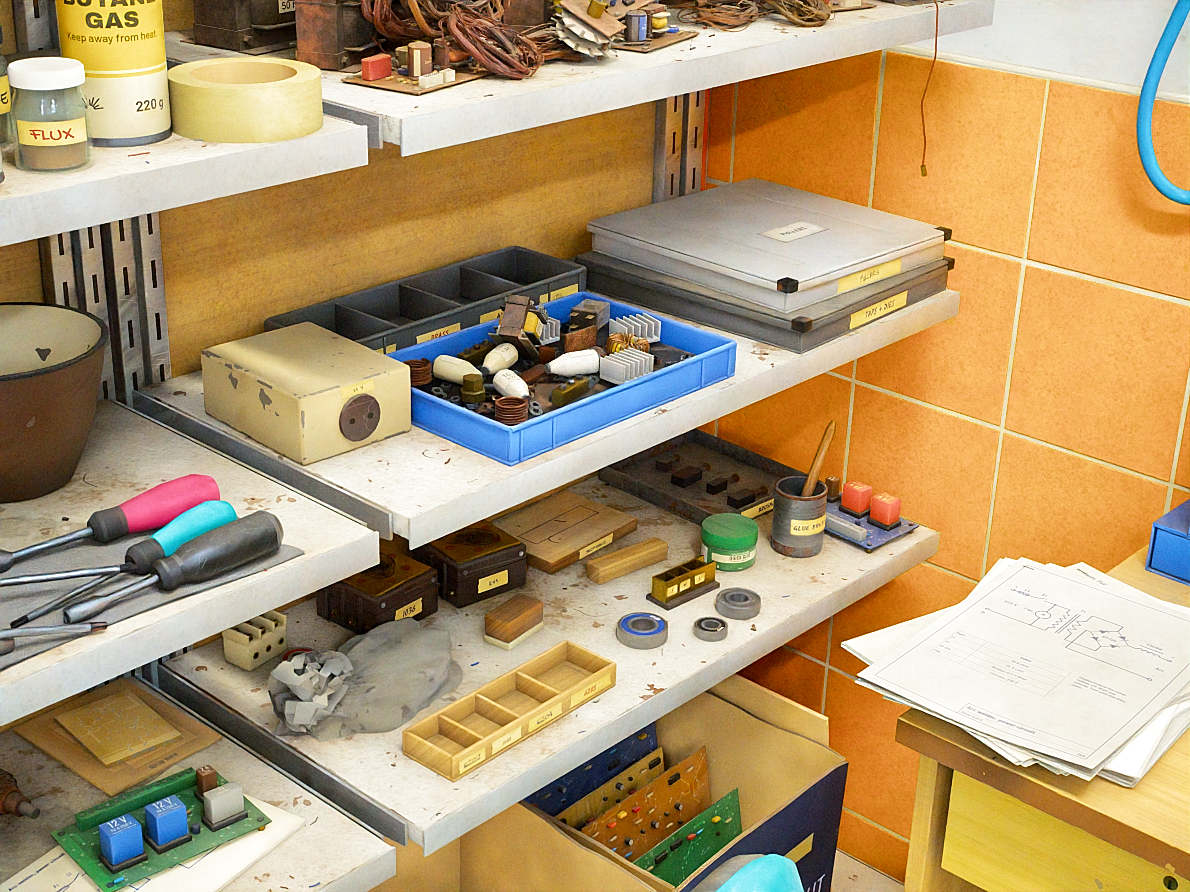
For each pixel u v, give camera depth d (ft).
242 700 5.377
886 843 7.524
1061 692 4.695
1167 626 5.047
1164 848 4.251
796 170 6.823
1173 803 4.388
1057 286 6.180
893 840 7.491
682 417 5.172
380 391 4.806
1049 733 4.503
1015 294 6.307
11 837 4.722
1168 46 5.493
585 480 6.912
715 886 3.569
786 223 6.129
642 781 6.697
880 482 6.981
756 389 5.420
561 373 5.159
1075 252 6.093
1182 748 4.618
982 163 6.246
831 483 6.681
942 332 6.571
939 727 4.681
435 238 5.988
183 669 5.535
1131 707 4.638
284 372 4.783
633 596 6.049
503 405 4.879
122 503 4.261
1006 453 6.528
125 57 3.643
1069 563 6.476
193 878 4.562
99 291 4.987
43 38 4.625
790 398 7.179
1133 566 5.571
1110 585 5.291
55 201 3.404
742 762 6.760
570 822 6.397
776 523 6.339
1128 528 6.262
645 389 5.079
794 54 5.050
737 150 6.998
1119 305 6.035
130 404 5.184
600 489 6.839
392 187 5.772
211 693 5.410
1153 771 4.516
